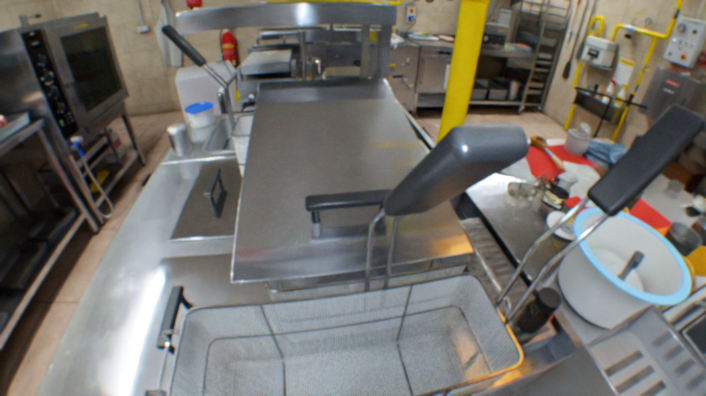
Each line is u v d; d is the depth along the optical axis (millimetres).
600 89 2828
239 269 340
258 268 344
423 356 422
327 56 2774
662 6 2049
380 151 524
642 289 459
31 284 1069
